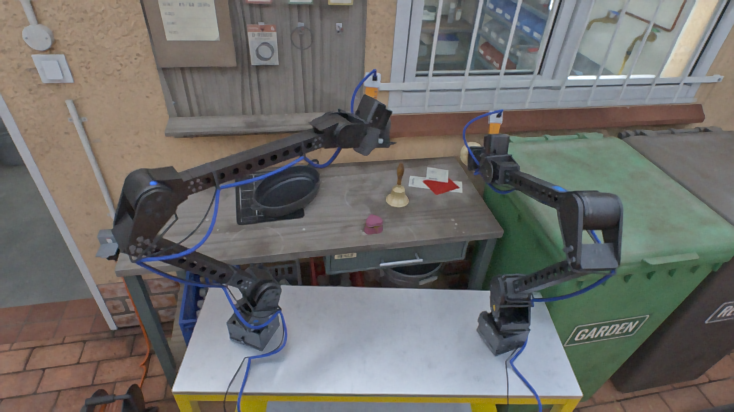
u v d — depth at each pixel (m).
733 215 1.350
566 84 1.719
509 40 1.542
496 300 1.103
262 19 1.339
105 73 1.355
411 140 1.753
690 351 1.785
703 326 1.639
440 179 1.694
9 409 1.737
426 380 1.066
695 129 1.864
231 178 0.821
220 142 1.581
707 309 1.543
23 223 2.569
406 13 1.439
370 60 1.512
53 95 1.362
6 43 1.250
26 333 2.006
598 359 1.636
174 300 2.020
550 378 1.093
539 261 1.364
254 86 1.462
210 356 1.077
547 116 1.793
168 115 1.479
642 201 1.362
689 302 1.539
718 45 1.787
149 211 0.720
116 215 0.769
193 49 1.317
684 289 1.402
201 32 1.291
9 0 1.190
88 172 1.544
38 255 2.382
